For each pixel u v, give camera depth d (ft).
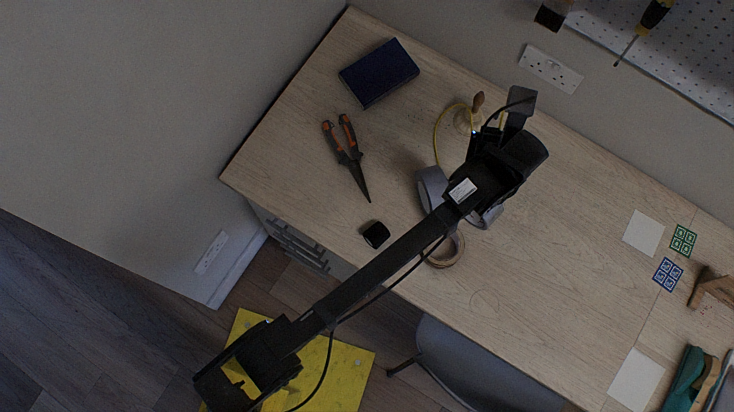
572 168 4.677
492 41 4.399
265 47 4.219
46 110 2.519
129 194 3.626
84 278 6.799
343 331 6.683
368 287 2.596
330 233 4.503
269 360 2.408
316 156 4.673
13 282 6.765
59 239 6.926
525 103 2.932
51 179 2.821
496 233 4.520
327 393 6.450
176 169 4.031
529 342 4.294
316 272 6.137
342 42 4.962
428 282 4.409
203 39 3.408
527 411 4.916
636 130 4.280
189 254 5.130
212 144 4.336
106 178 3.287
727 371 4.145
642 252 4.492
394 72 4.762
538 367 4.244
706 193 4.397
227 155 4.701
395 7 4.748
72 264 6.843
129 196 3.640
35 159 2.627
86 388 6.444
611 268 4.454
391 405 6.463
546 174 4.659
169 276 4.980
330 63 4.905
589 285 4.416
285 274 6.854
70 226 3.202
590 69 4.004
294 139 4.711
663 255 4.487
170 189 4.114
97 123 2.929
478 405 4.403
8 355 6.520
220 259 5.988
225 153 4.643
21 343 6.564
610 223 4.554
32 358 6.519
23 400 6.380
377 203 4.573
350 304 2.567
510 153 2.867
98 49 2.619
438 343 5.168
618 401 4.177
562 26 3.795
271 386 2.397
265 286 6.811
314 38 4.957
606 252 4.489
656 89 3.762
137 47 2.882
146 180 3.730
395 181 4.625
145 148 3.504
